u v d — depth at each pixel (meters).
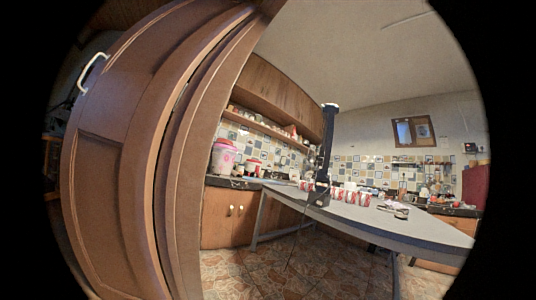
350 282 0.352
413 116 0.679
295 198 0.537
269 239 1.053
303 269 0.596
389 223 0.185
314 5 0.346
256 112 1.640
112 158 0.100
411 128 0.732
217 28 0.197
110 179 0.093
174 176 0.199
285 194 0.612
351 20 0.344
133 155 0.127
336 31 0.546
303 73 1.376
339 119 2.080
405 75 0.473
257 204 0.941
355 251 0.729
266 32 0.791
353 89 1.287
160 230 0.167
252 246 0.785
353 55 0.737
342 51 0.762
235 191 0.822
